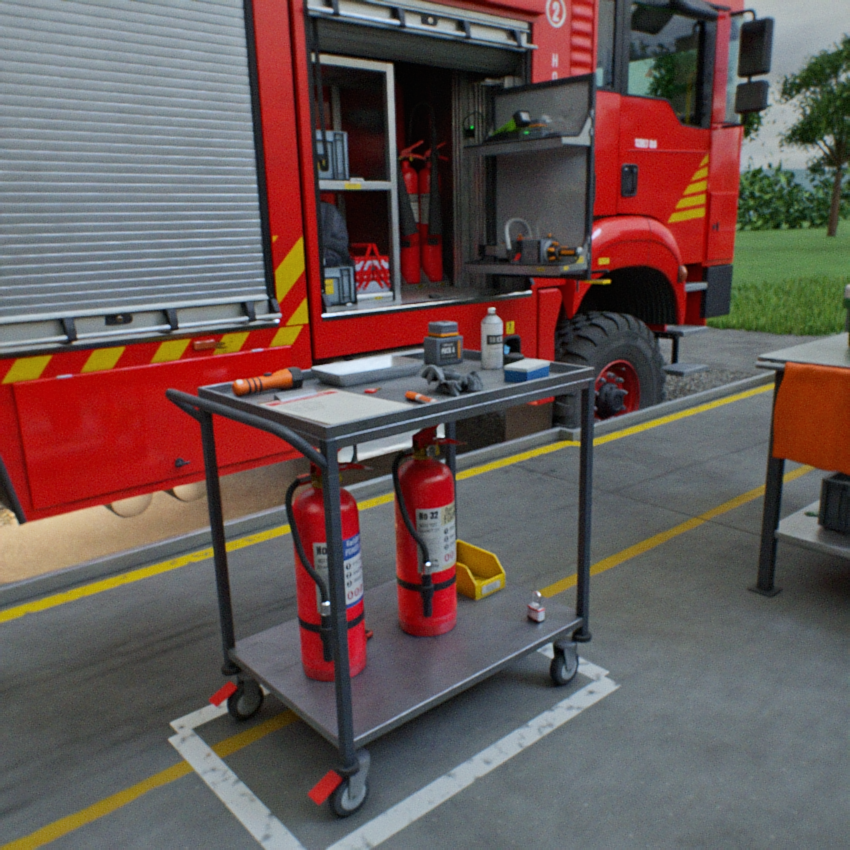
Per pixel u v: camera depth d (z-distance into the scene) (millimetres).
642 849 1590
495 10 3857
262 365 3339
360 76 3912
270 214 3261
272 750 1919
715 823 1653
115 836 1665
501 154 4203
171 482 3183
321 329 3522
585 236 3975
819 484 3677
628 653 2299
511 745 1910
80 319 2859
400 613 2058
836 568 2811
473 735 1952
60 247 2775
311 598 1791
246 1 3049
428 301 3942
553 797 1737
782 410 2361
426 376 1824
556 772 1815
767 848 1586
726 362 9472
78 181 2776
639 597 2634
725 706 2042
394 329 3795
